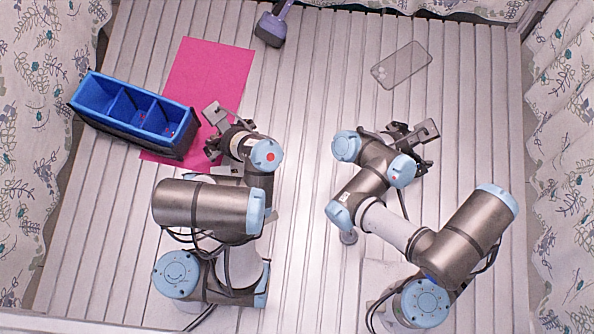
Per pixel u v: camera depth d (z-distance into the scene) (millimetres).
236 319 1106
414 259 773
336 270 1158
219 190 779
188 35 1372
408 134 1066
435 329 1104
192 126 1193
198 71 1327
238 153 1026
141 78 1319
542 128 1184
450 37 1372
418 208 1211
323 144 1262
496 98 1311
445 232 756
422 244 763
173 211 768
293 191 1220
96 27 1350
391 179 898
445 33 1376
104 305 1126
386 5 1395
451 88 1319
